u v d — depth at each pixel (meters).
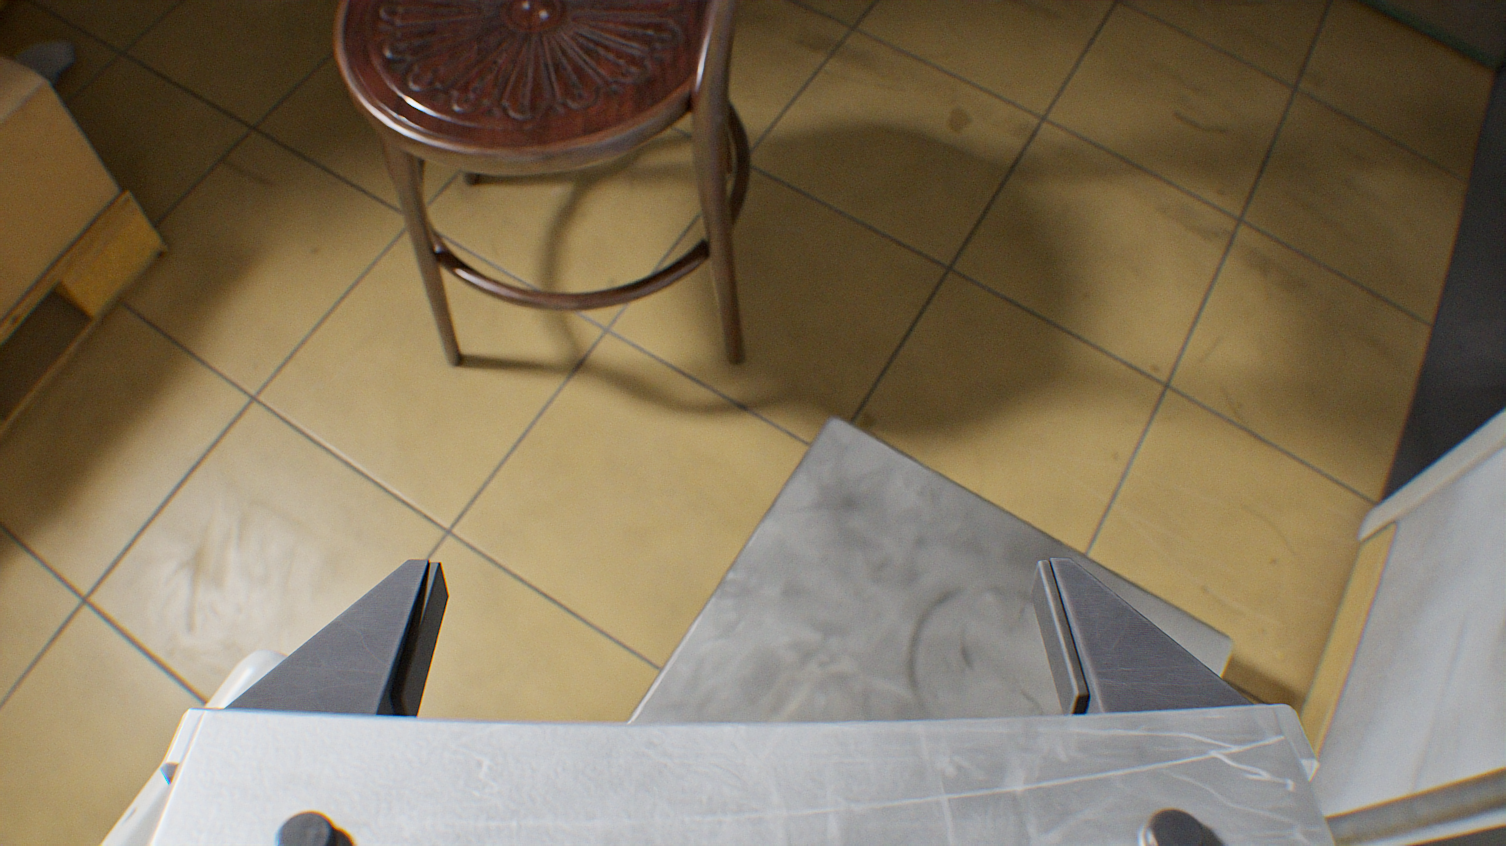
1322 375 1.438
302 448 1.336
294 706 0.144
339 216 1.499
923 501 1.210
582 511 1.313
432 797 0.105
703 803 0.106
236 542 1.275
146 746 1.157
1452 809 0.679
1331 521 1.338
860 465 1.227
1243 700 0.144
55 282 1.289
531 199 1.520
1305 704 1.224
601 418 1.370
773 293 1.462
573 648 1.236
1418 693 0.975
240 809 0.103
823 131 1.594
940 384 1.409
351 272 1.456
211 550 1.269
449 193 1.521
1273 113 1.659
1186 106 1.654
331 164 1.541
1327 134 1.646
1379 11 1.797
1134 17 1.742
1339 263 1.528
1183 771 0.107
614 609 1.259
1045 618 0.167
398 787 0.106
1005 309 1.465
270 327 1.413
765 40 1.676
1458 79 1.730
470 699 1.204
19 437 1.325
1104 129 1.622
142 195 1.508
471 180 1.517
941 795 0.106
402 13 1.057
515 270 1.466
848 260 1.491
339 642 0.155
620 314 1.440
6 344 1.363
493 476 1.329
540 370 1.398
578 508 1.314
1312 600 1.288
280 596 1.248
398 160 1.049
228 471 1.317
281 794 0.105
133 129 1.566
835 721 1.096
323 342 1.406
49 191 1.221
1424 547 1.142
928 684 1.116
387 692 0.148
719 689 1.108
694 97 1.004
